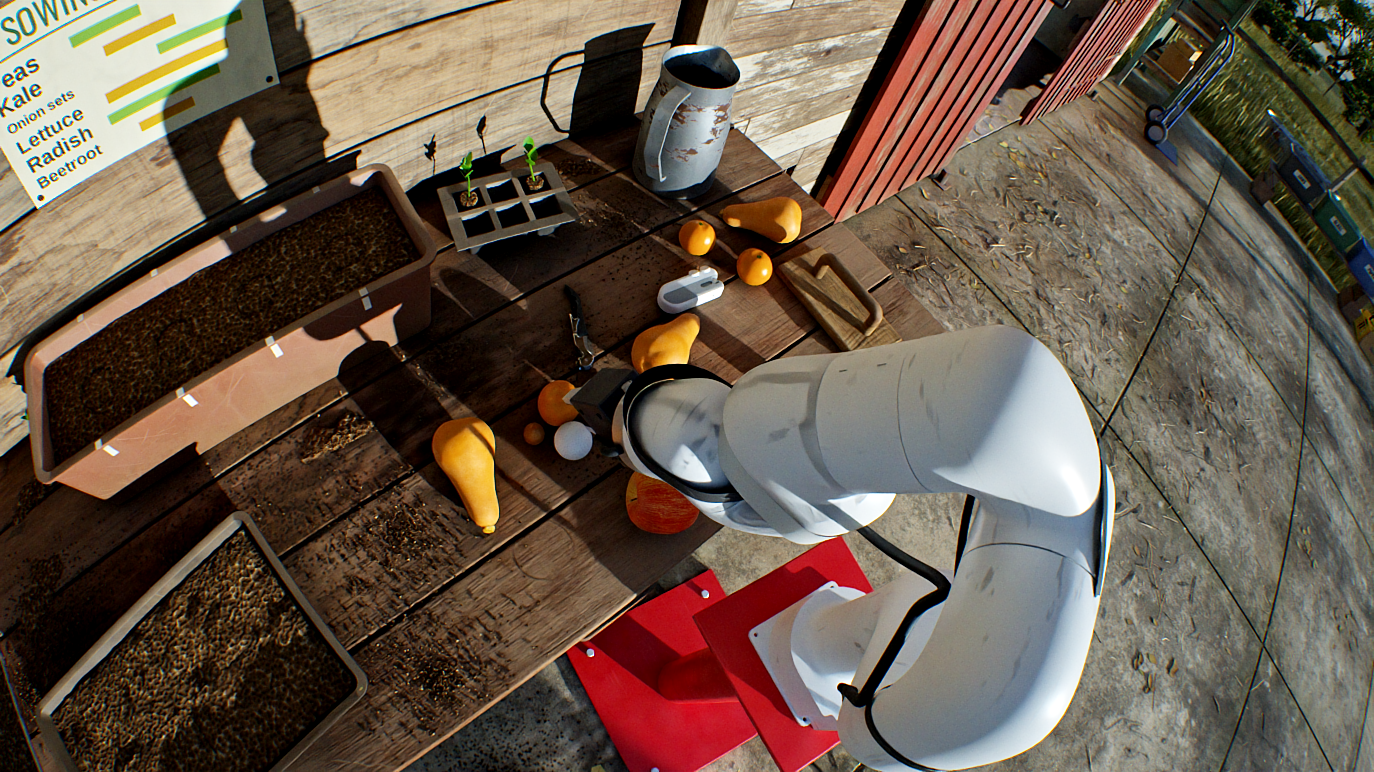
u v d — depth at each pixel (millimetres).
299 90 536
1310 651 1895
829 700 584
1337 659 1920
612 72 873
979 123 2983
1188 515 2047
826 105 1534
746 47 1113
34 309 421
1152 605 1799
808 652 602
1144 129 3742
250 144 537
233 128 505
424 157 754
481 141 807
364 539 588
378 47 570
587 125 937
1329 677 1854
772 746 617
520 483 662
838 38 1293
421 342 708
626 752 1269
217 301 545
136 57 360
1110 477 289
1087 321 2409
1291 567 2100
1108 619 1731
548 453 686
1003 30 1694
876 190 2191
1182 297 2801
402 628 558
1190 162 3940
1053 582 248
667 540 672
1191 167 3888
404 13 558
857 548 1659
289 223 609
